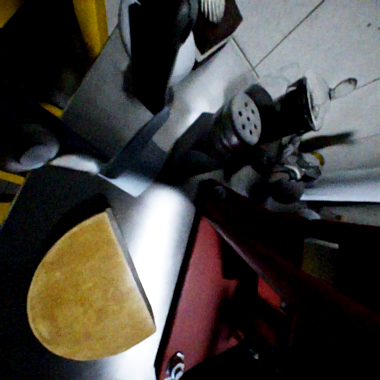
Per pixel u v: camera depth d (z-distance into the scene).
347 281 0.174
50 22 0.275
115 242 0.096
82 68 0.375
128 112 0.127
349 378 0.090
